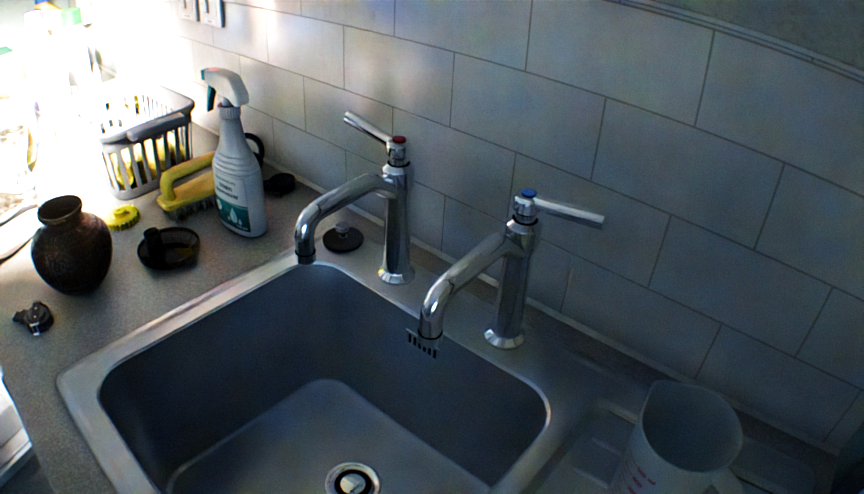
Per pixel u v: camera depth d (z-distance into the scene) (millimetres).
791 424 498
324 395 856
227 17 973
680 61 475
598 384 590
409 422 789
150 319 656
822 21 369
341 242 808
